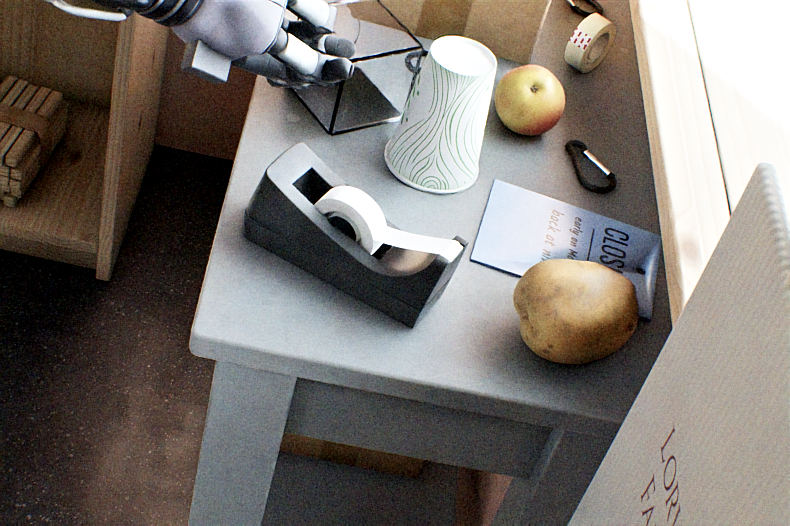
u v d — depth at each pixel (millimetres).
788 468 553
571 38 1197
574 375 935
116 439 1737
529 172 1096
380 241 921
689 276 863
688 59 1068
